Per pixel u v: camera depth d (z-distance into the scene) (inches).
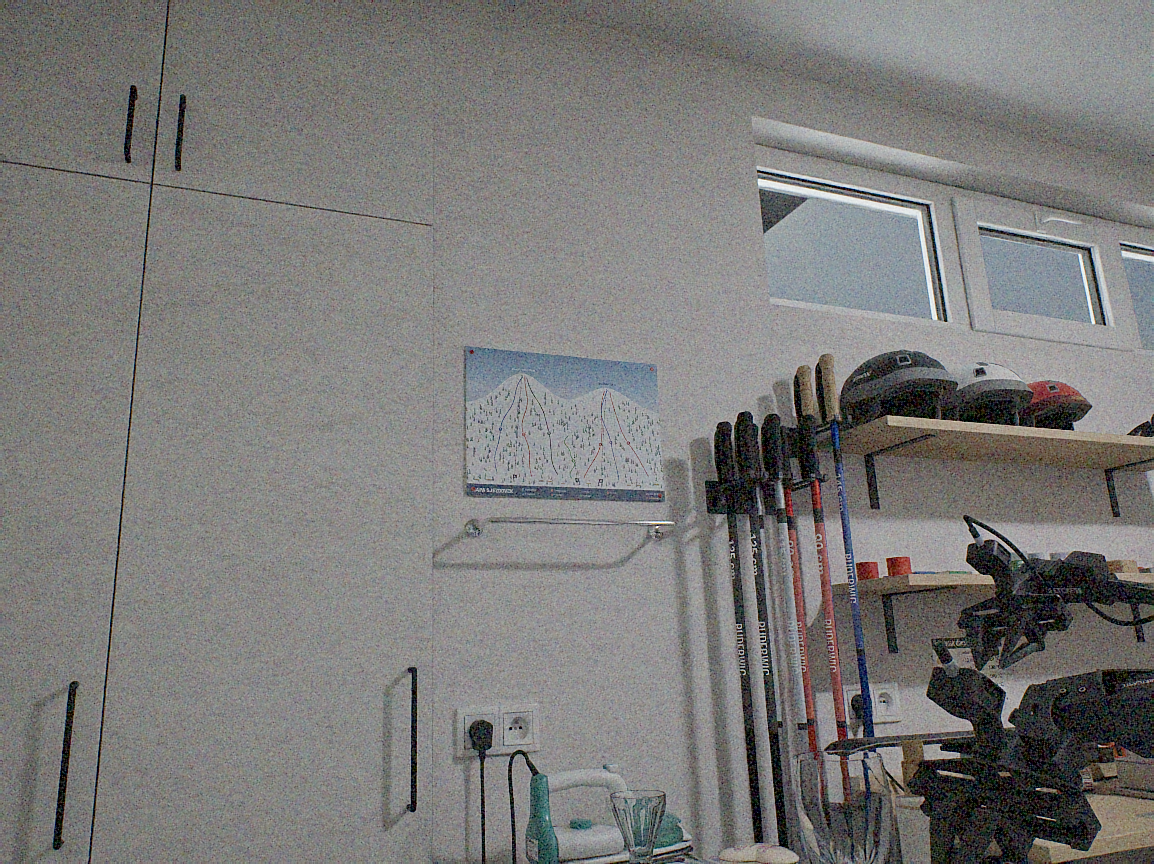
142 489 56.60
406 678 59.94
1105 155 107.39
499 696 62.85
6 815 49.76
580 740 64.31
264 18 68.14
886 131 93.35
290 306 63.28
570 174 76.45
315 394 62.39
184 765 53.68
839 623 75.52
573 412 70.66
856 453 80.47
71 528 54.53
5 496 53.61
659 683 67.79
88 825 51.10
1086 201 106.30
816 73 89.97
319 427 61.92
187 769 53.69
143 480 56.76
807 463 71.27
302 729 56.68
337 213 66.43
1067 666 84.28
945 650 28.52
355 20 71.17
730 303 79.63
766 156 91.20
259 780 55.03
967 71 90.65
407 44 72.48
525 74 77.27
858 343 84.35
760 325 80.32
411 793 56.88
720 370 77.36
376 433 63.37
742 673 68.25
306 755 56.40
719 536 73.11
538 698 63.89
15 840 49.63
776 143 91.41
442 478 65.25
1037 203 106.29
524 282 72.04
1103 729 29.82
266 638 57.21
